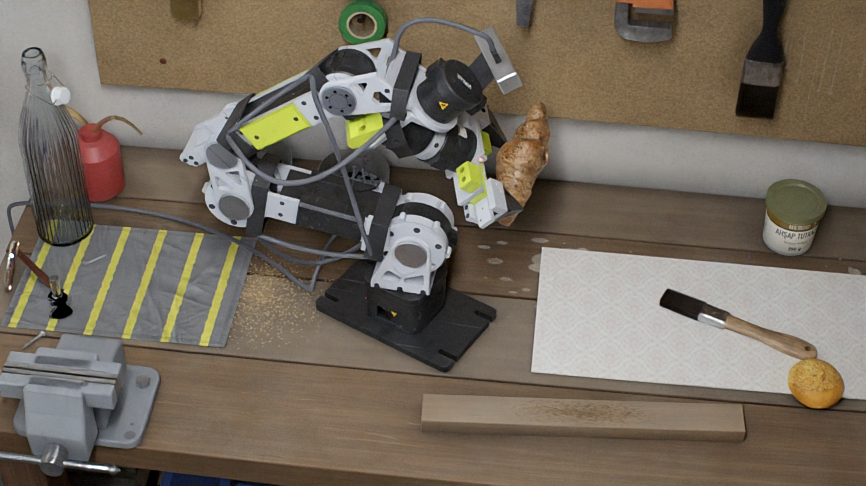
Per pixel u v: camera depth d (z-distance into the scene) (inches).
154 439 70.90
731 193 84.65
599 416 71.14
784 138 79.58
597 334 76.22
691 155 83.08
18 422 70.76
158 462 71.14
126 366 73.61
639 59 77.18
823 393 71.87
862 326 76.74
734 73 77.01
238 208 72.39
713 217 83.13
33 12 81.33
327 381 73.83
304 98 67.24
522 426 70.88
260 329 76.41
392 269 73.29
